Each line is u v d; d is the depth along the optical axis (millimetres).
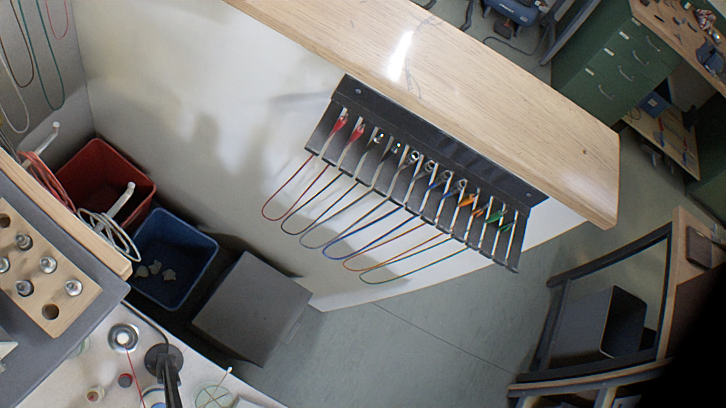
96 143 1379
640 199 1233
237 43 684
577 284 1062
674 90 1463
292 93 665
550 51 1850
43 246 340
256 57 673
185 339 1200
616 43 1345
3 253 332
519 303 1097
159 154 1212
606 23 1446
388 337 1132
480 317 1104
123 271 350
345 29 544
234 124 838
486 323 1079
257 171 895
